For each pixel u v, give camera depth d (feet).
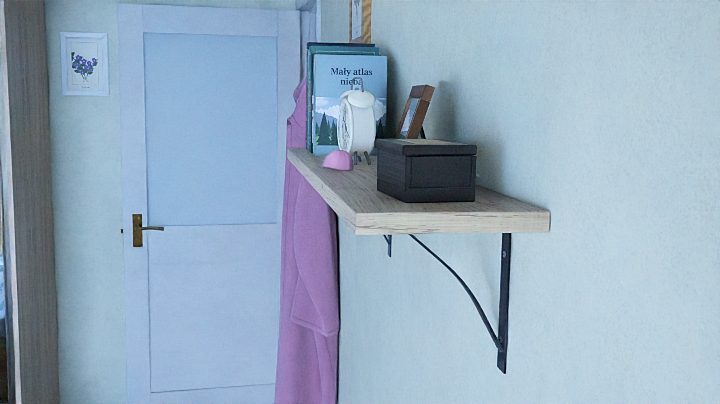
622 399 2.118
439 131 3.935
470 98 3.426
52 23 11.384
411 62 4.530
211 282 11.824
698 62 1.766
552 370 2.574
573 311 2.413
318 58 4.655
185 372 11.913
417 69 4.387
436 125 3.991
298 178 7.506
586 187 2.319
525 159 2.794
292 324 7.571
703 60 1.748
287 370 7.582
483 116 3.252
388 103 5.193
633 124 2.049
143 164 11.327
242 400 12.130
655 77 1.943
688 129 1.805
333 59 4.670
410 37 4.552
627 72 2.078
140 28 11.075
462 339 3.569
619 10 2.119
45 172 11.229
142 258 11.498
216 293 11.863
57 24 11.397
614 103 2.148
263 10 11.431
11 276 9.675
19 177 9.849
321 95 4.687
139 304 11.576
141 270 11.518
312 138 4.900
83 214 11.805
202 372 11.974
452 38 3.697
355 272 6.614
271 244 11.913
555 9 2.532
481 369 3.302
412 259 4.538
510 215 2.538
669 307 1.888
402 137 3.496
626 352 2.094
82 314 11.998
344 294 7.263
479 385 3.331
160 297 11.679
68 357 12.050
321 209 7.299
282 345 7.628
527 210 2.561
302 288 7.387
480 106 3.290
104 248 11.920
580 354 2.368
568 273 2.446
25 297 10.103
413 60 4.481
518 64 2.856
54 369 11.739
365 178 3.469
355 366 6.648
